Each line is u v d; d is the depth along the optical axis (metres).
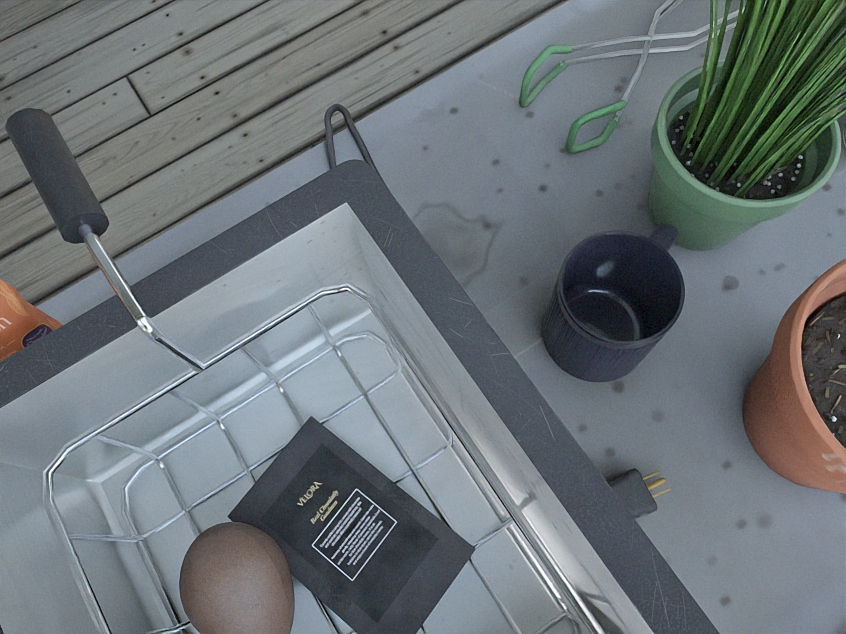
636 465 0.485
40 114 0.327
